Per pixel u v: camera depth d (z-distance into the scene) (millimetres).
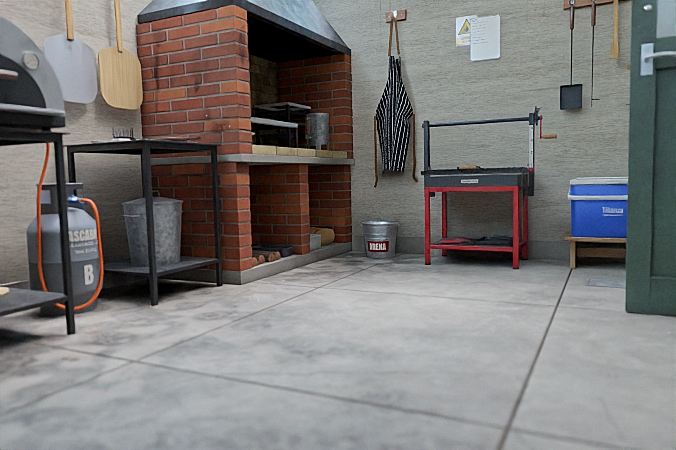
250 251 3171
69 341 2076
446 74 3962
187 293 2912
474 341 1952
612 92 3494
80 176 2962
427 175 3793
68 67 2827
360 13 4220
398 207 4220
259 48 4395
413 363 1738
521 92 3742
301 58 4469
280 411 1404
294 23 3511
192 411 1417
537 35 3664
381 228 3959
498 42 3775
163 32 3187
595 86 3535
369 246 4028
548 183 3715
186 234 3250
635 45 2187
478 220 3951
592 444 1201
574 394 1466
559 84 3630
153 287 2625
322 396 1495
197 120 3136
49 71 2045
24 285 2682
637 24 2177
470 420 1328
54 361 1846
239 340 2035
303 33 3614
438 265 3614
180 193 3239
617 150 3510
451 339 1982
